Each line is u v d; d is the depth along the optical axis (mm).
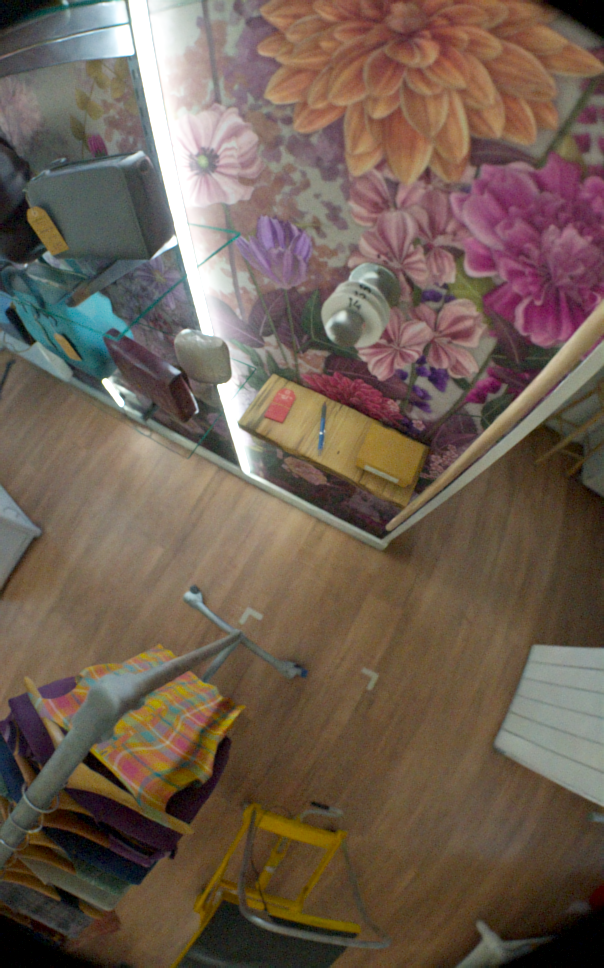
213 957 365
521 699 1197
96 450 1748
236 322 698
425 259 382
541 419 485
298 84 237
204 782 514
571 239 251
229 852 869
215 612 1437
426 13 120
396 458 666
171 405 650
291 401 755
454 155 247
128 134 356
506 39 113
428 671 1335
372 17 141
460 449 682
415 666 1347
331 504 1399
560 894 658
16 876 213
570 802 965
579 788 611
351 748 1197
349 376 676
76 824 303
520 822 962
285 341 679
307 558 1546
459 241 335
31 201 326
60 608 1397
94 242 384
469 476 735
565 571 1508
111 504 1625
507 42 115
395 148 270
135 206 334
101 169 285
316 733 1227
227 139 332
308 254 465
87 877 266
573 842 836
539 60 115
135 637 1371
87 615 1395
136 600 1440
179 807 439
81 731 271
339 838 901
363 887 870
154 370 592
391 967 562
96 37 158
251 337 721
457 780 1106
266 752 1187
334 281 490
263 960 370
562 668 1071
